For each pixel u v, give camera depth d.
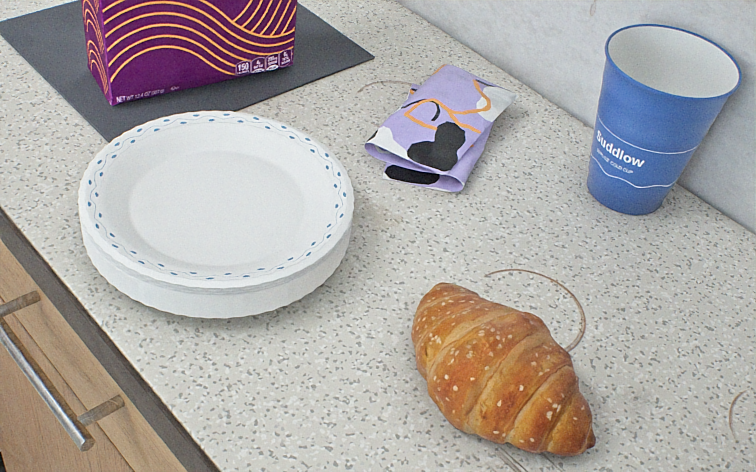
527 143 0.762
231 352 0.571
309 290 0.595
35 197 0.653
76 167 0.681
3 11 0.825
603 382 0.585
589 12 0.753
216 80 0.763
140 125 0.661
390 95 0.792
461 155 0.713
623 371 0.593
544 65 0.811
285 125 0.678
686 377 0.595
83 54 0.784
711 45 0.675
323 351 0.579
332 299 0.612
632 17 0.724
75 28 0.812
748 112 0.680
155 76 0.728
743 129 0.689
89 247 0.591
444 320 0.554
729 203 0.722
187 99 0.753
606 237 0.687
